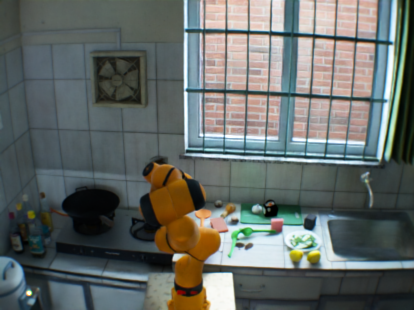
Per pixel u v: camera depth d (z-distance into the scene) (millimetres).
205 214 2565
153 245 2380
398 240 2513
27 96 2596
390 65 2338
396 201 2599
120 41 2413
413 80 2266
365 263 2139
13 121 2456
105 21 2390
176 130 2579
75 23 2409
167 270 2344
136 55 2375
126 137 2628
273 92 2464
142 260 2324
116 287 2322
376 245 2553
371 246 2558
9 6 2278
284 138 2643
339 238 2561
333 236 2561
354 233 2542
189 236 1532
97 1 2351
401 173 2528
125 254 2359
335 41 2308
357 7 2223
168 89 2494
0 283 1761
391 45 2284
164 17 2353
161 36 2394
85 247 2378
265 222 2492
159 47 2410
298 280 2178
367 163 2524
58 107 2602
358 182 2580
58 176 2779
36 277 2350
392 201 2602
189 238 1538
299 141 2655
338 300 2207
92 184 2772
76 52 2464
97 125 2619
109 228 2506
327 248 2266
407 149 2380
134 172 2708
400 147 2373
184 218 1543
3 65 2285
